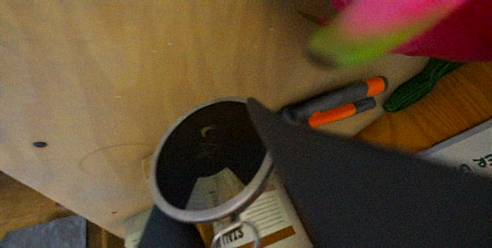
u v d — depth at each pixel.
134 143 0.214
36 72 0.120
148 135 0.210
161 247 0.069
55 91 0.134
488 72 0.287
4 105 0.131
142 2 0.108
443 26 0.058
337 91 0.236
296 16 0.148
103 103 0.156
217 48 0.148
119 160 0.232
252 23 0.141
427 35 0.063
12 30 0.100
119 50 0.126
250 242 0.413
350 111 0.274
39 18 0.099
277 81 0.206
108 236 1.122
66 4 0.098
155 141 0.224
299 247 0.423
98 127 0.176
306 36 0.168
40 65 0.118
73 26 0.107
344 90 0.234
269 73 0.191
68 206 0.289
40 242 1.036
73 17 0.103
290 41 0.166
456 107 0.322
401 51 0.073
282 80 0.207
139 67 0.140
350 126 0.417
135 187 0.312
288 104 0.254
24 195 1.190
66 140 0.176
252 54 0.165
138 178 0.288
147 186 0.324
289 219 0.452
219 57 0.156
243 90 0.200
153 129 0.204
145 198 0.369
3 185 1.188
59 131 0.165
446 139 0.339
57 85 0.131
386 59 0.241
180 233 0.078
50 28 0.104
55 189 0.238
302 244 0.432
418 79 0.301
